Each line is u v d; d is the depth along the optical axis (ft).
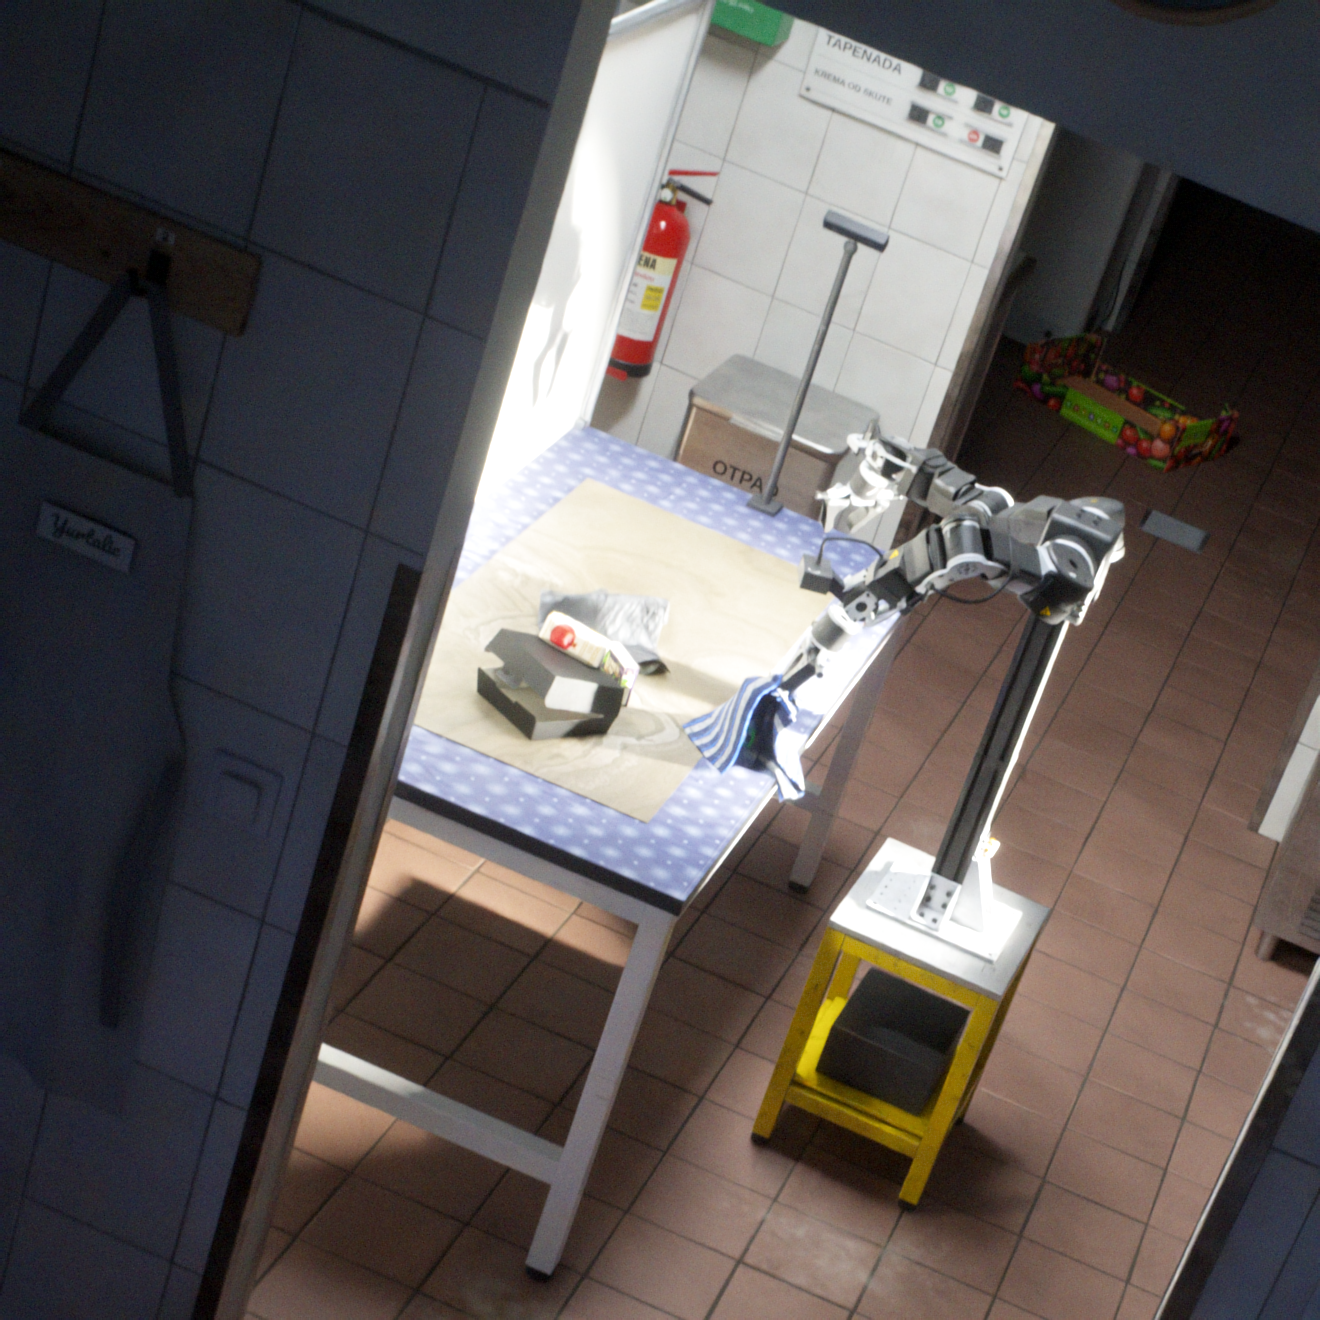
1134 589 26.606
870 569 15.025
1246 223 39.679
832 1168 17.052
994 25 9.197
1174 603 26.648
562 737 15.130
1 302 10.356
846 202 21.767
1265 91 9.087
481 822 14.215
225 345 10.224
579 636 15.222
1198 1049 19.720
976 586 25.401
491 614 16.081
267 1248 14.764
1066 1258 17.066
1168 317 34.520
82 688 10.697
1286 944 21.500
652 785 15.016
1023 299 31.101
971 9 9.193
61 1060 11.338
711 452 21.429
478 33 9.583
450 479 10.251
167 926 11.227
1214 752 24.069
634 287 21.793
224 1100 11.493
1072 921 20.688
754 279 22.159
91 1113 11.658
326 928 11.097
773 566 17.951
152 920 11.026
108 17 9.852
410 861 18.396
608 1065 14.640
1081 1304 16.721
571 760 14.954
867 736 22.137
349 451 10.274
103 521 10.413
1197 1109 19.037
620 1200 16.103
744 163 21.827
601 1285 15.409
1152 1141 18.507
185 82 9.881
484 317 9.964
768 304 22.211
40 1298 12.088
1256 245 38.840
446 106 9.705
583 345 18.217
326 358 10.156
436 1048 16.755
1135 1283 17.090
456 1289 14.983
